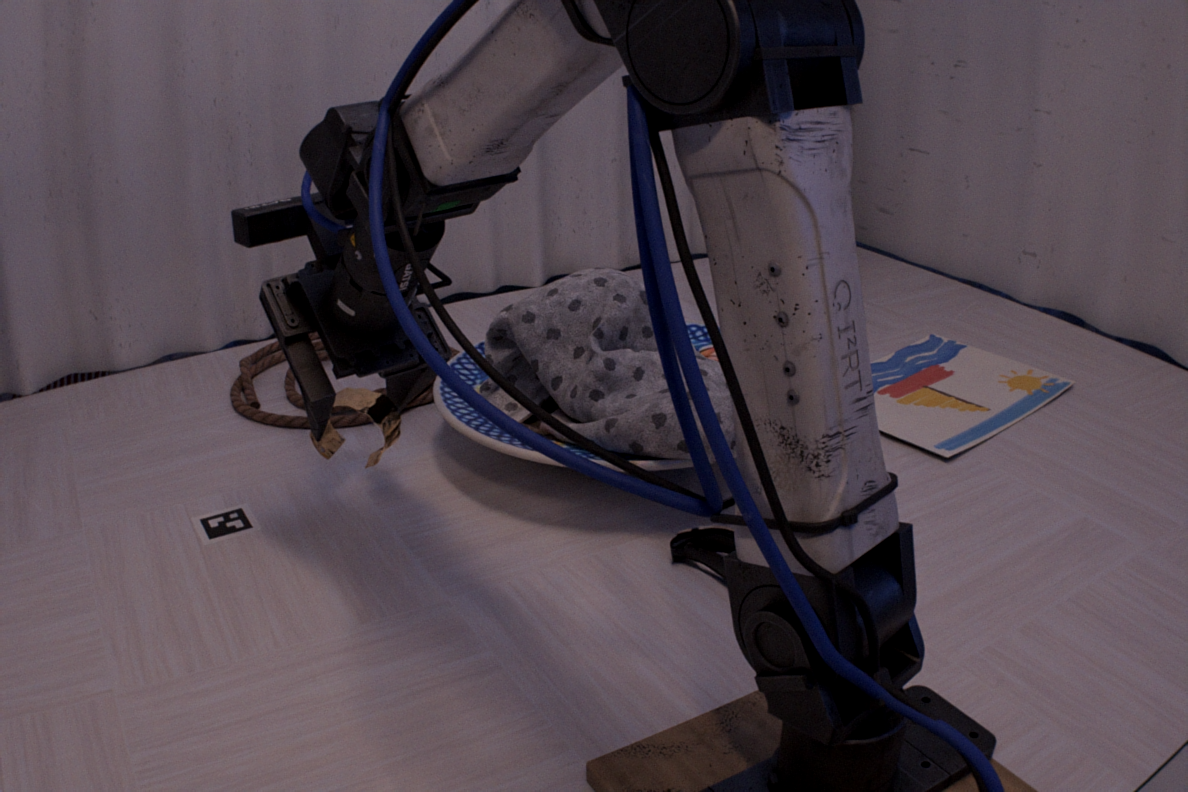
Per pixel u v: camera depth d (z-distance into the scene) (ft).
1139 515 2.591
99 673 2.020
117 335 3.672
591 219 4.620
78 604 2.261
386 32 3.876
